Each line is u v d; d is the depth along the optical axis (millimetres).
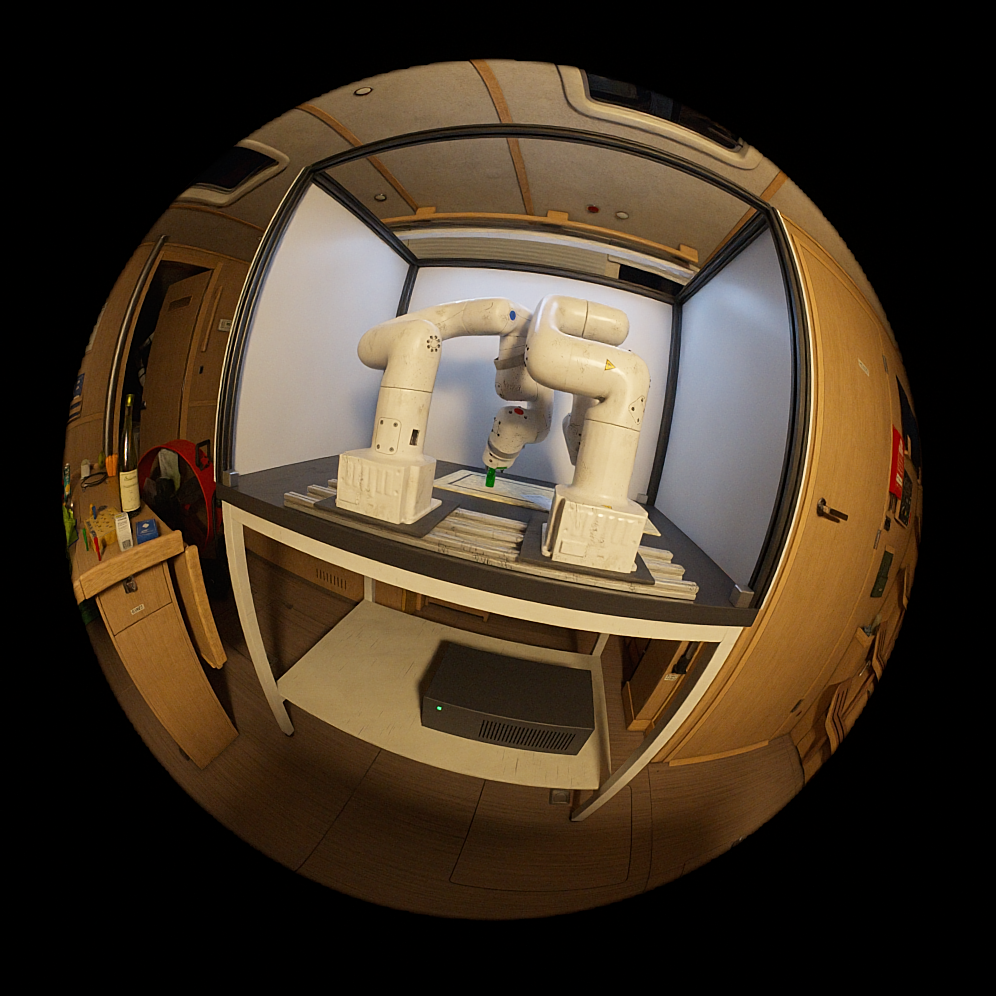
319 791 517
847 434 477
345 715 681
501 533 493
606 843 438
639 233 1013
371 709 735
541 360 403
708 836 291
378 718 709
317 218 495
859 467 474
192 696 421
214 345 1456
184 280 1052
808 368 281
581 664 1098
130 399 347
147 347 1692
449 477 892
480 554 432
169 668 368
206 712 455
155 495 973
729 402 584
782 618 611
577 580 413
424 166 749
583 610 406
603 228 1003
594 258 1212
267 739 620
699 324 749
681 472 845
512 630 1648
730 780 551
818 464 528
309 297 618
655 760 772
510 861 398
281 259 468
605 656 1488
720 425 626
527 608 429
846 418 469
